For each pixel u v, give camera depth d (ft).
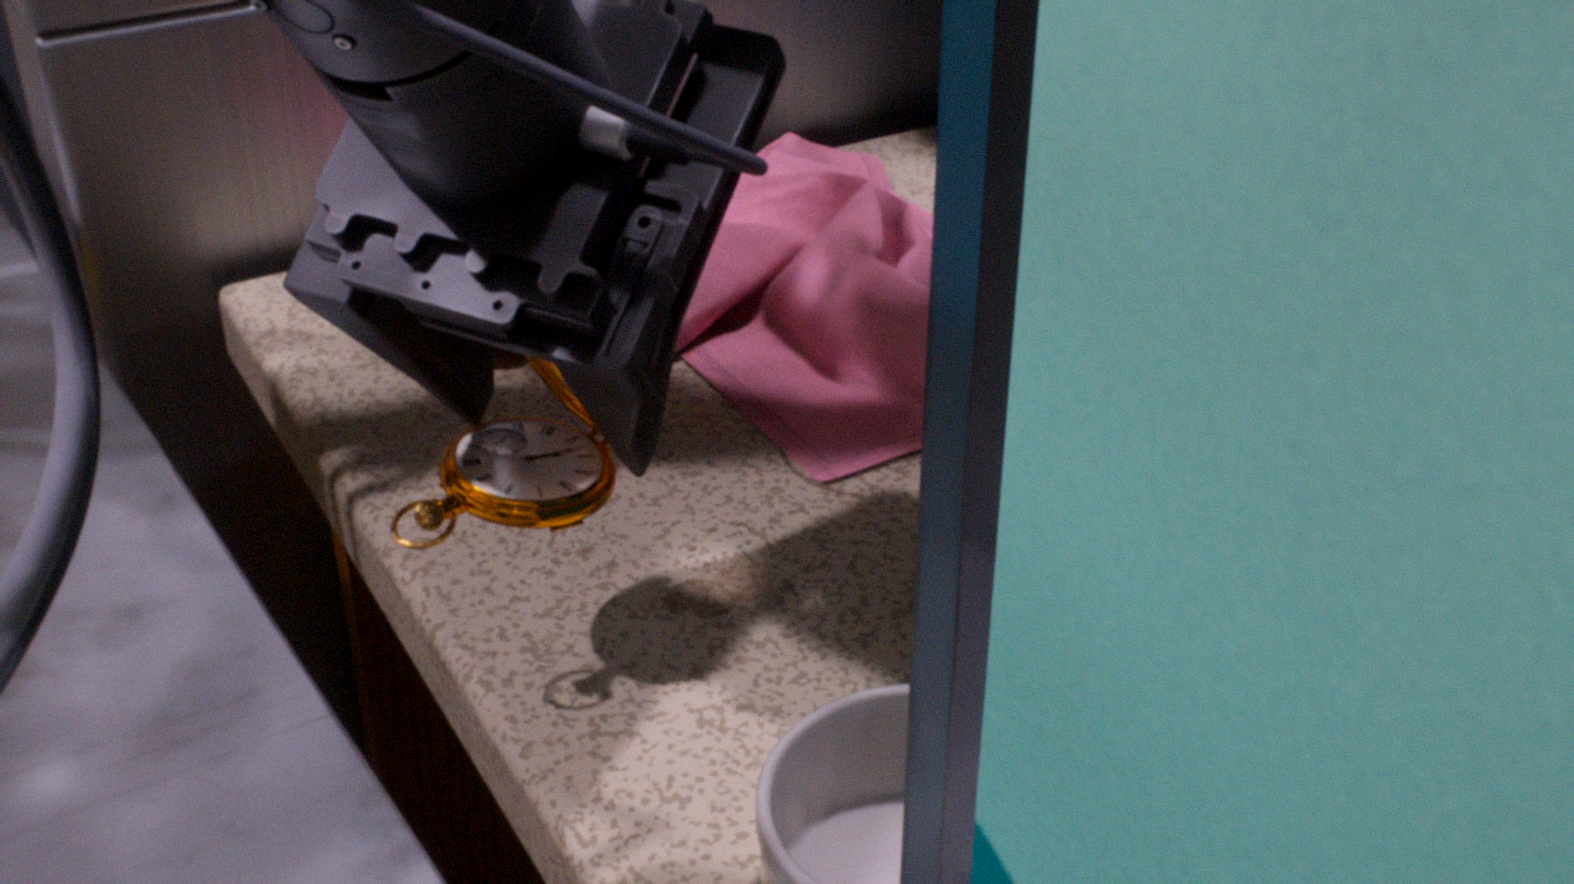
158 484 1.880
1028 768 0.785
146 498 1.859
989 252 0.707
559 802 1.629
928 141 2.832
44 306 2.194
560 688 1.757
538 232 1.420
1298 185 0.545
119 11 2.263
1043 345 0.689
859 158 2.693
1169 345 0.621
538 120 1.366
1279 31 0.535
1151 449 0.645
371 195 1.469
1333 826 0.611
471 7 1.243
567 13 1.366
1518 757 0.527
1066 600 0.722
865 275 2.135
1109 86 0.612
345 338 2.317
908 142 2.828
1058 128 0.644
